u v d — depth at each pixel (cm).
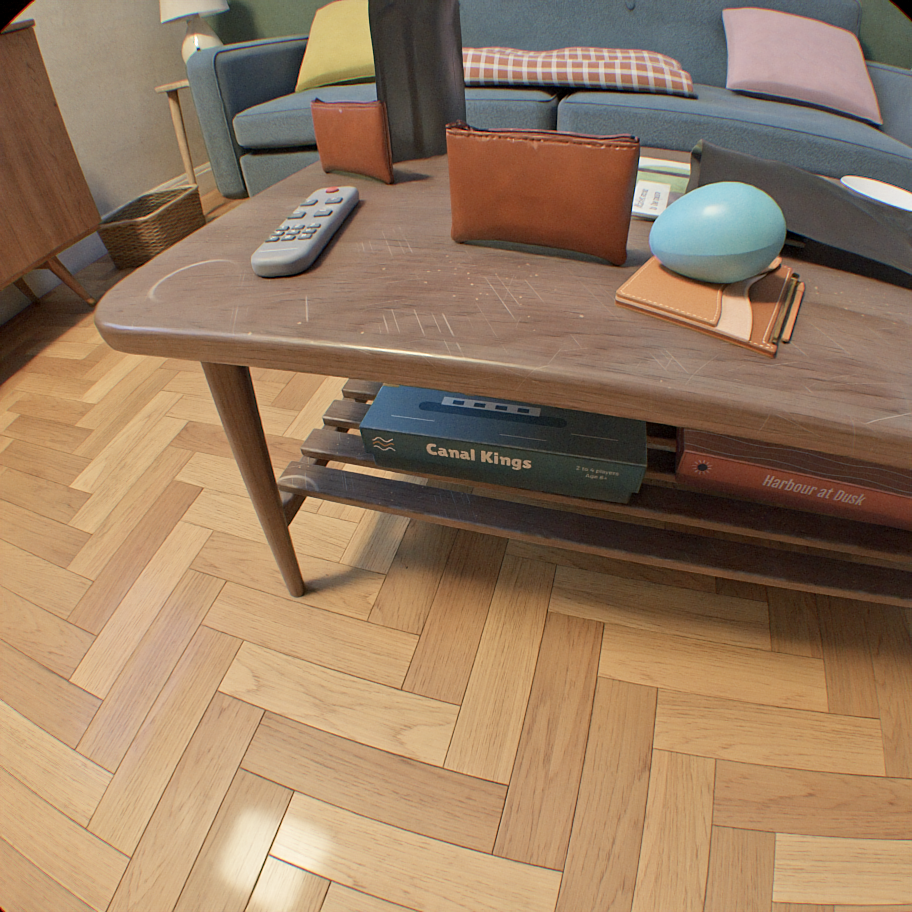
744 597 59.1
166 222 142.2
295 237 33.1
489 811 44.5
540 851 41.6
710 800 43.3
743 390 21.6
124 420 89.6
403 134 51.2
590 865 40.3
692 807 43.1
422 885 39.8
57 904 35.4
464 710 51.8
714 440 47.3
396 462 52.7
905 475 42.8
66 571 65.3
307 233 33.4
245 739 49.7
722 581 60.9
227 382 37.7
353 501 51.2
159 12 146.6
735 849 39.7
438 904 38.6
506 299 28.0
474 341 25.0
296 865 40.9
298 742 49.6
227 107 110.7
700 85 120.0
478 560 65.2
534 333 25.3
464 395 51.9
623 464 44.6
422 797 45.6
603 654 55.4
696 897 37.1
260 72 116.2
